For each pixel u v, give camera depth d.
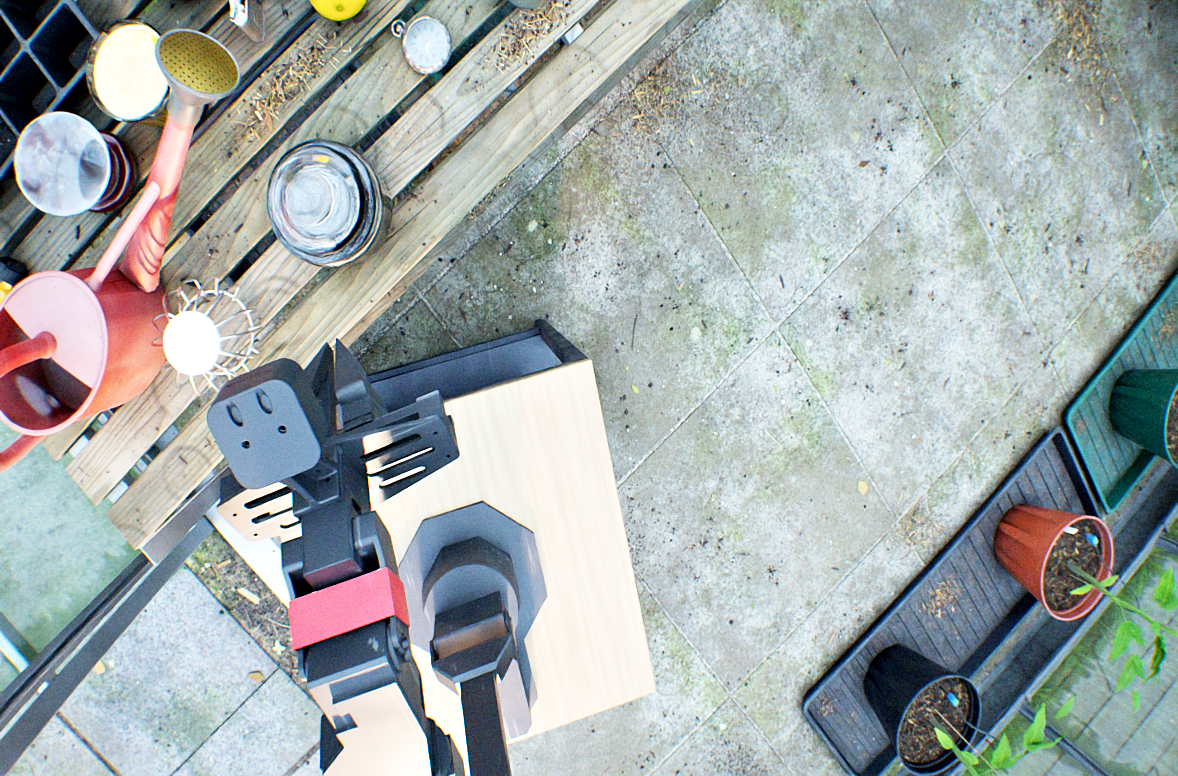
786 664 1.778
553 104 0.703
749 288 1.615
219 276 0.666
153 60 0.534
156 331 0.626
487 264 1.492
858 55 1.580
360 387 0.429
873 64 1.590
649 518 1.647
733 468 1.670
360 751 0.367
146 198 0.535
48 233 0.628
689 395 1.622
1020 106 1.681
